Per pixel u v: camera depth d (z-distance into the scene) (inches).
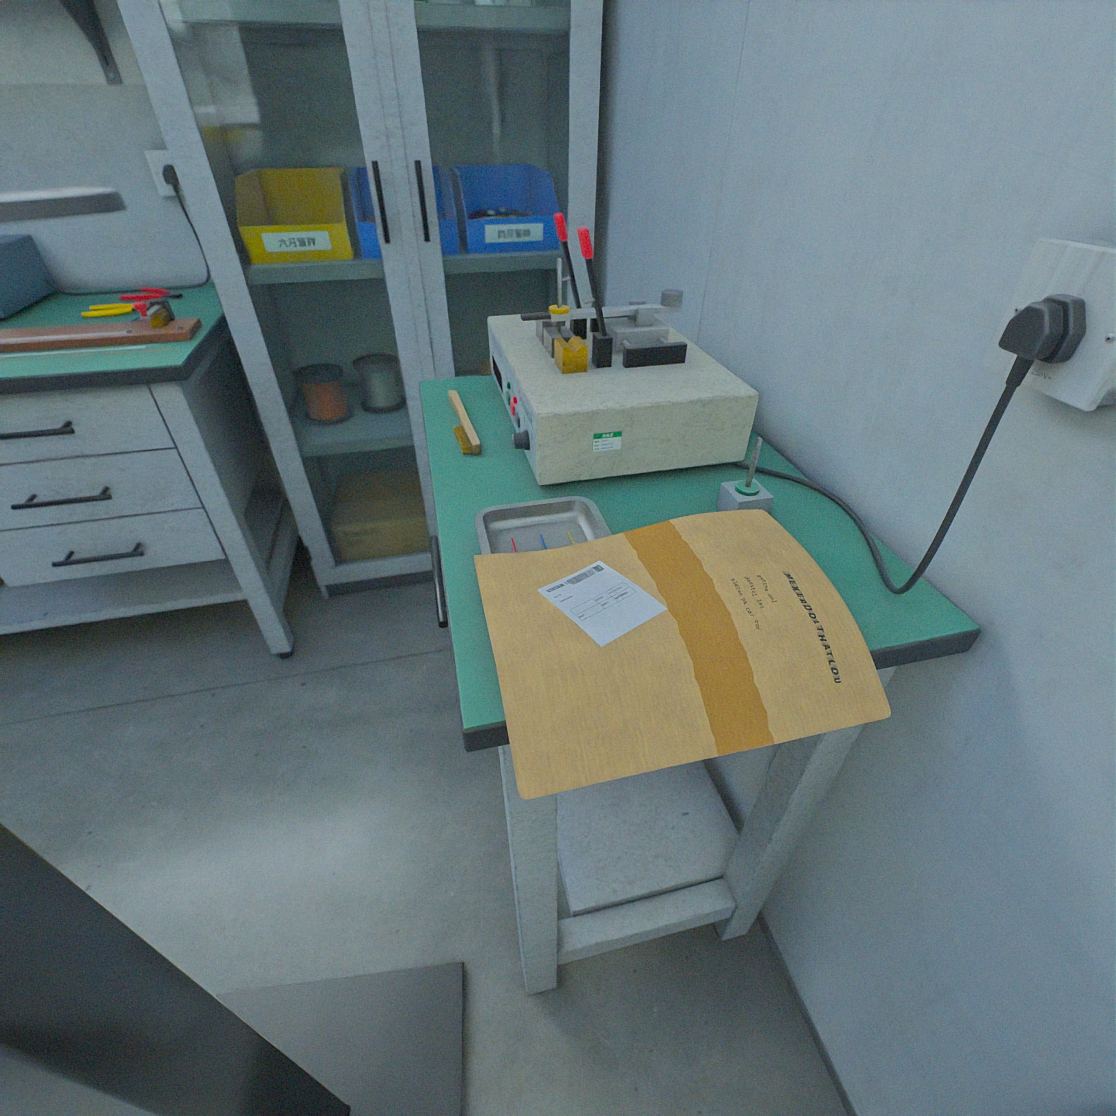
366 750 51.19
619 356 28.99
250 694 56.14
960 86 17.82
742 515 22.15
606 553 20.88
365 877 42.67
